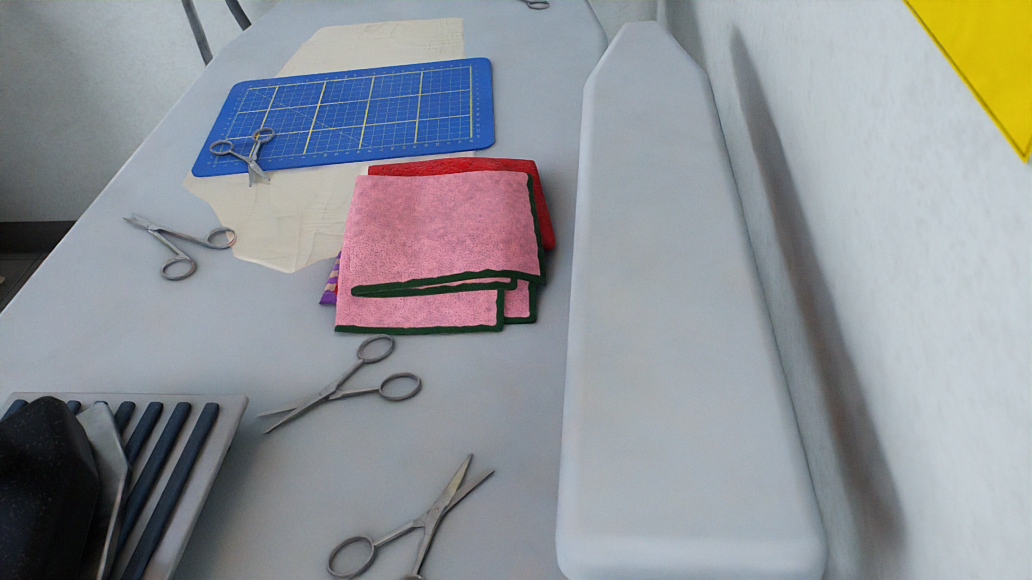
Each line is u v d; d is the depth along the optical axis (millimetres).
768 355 335
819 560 269
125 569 355
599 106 510
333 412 455
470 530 389
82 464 360
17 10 1681
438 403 454
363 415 452
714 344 342
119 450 397
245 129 721
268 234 595
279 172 662
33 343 525
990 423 220
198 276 564
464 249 515
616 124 491
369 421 448
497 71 771
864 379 327
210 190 650
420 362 480
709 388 323
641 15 1569
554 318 499
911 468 277
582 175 456
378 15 908
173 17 1661
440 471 418
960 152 238
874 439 315
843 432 356
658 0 1504
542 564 372
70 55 1745
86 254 597
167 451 408
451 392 459
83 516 352
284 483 421
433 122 699
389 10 917
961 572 238
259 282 553
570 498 292
